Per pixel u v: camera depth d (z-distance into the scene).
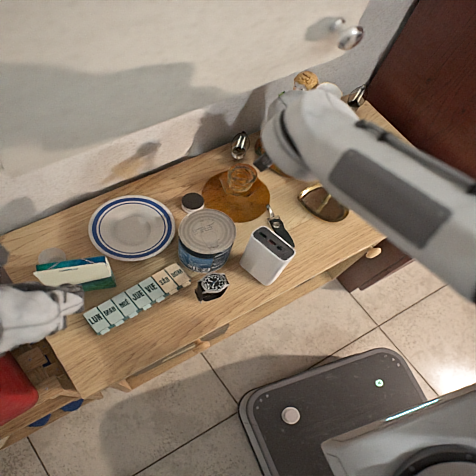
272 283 0.830
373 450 0.549
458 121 0.916
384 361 1.368
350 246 0.879
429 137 0.999
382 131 0.394
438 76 0.897
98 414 1.461
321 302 1.700
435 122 0.964
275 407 1.281
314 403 1.296
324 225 0.892
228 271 0.831
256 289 0.822
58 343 0.747
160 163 0.907
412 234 0.348
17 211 0.798
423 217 0.341
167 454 1.433
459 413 0.579
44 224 0.833
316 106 0.447
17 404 0.845
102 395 1.476
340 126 0.424
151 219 0.846
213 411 1.500
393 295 1.742
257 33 0.466
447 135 0.957
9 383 0.803
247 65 0.506
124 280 0.803
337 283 1.739
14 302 0.442
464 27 0.800
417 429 0.565
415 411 0.596
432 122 0.970
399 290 1.753
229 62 0.484
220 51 0.461
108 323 0.746
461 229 0.321
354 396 1.316
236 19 0.431
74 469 1.389
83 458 1.404
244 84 0.536
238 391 1.535
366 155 0.391
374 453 0.548
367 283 1.578
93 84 0.410
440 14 0.824
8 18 0.313
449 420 0.574
